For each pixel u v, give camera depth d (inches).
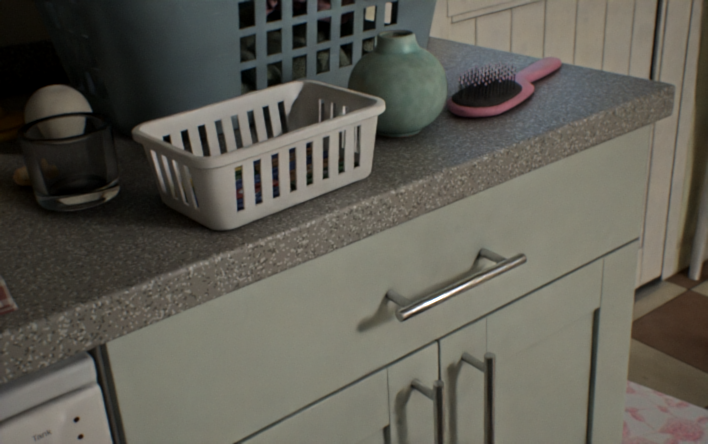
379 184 30.01
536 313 38.79
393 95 32.47
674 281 92.14
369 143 29.90
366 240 30.81
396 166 31.47
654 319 85.64
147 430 27.42
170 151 26.58
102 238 27.44
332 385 32.03
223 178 26.18
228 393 29.02
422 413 35.89
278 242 27.07
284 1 35.24
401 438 35.54
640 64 79.13
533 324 38.91
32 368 23.22
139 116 35.35
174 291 25.24
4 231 28.46
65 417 25.04
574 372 42.90
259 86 36.32
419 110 32.84
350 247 30.43
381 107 29.32
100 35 33.68
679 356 79.74
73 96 34.50
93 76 36.33
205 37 33.55
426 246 32.88
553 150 34.27
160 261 25.67
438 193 30.93
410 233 32.11
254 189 27.18
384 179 30.40
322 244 28.24
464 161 31.50
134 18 32.44
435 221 32.76
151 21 32.48
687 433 69.00
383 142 33.95
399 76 32.42
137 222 28.41
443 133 34.43
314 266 29.65
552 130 33.97
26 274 25.49
